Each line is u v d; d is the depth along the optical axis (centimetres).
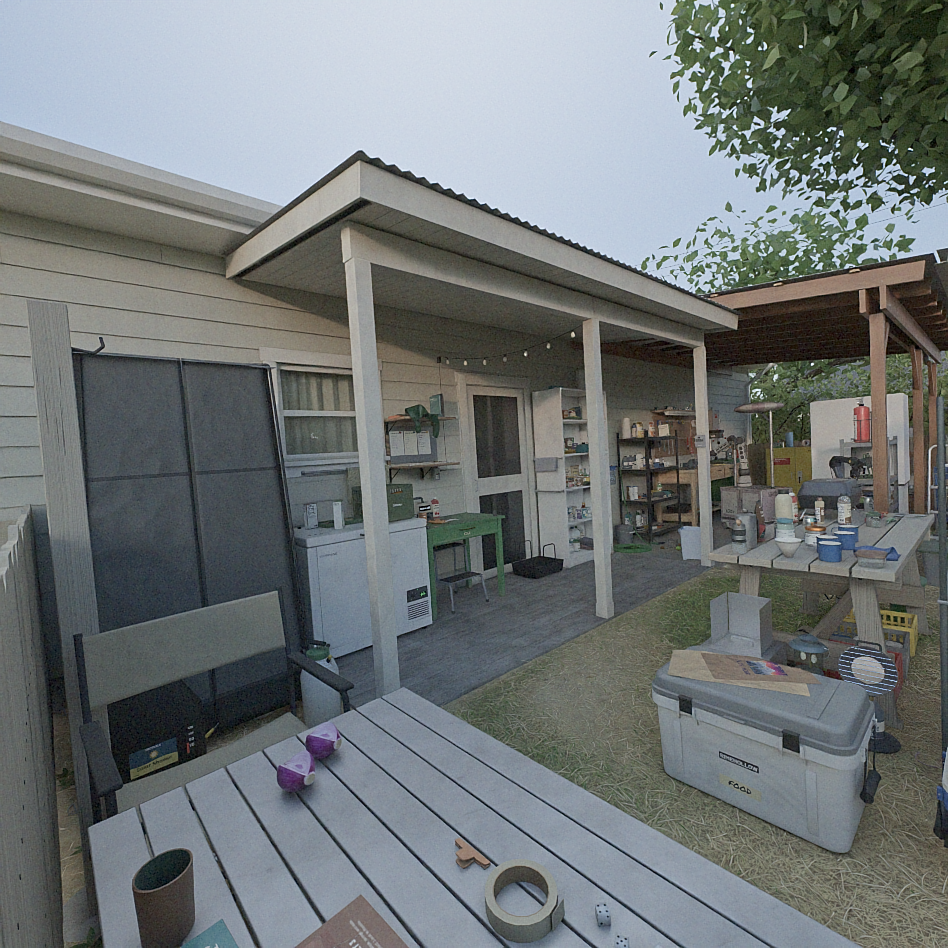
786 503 272.2
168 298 310.2
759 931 60.4
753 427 1116.9
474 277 277.2
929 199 758.5
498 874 68.1
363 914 65.3
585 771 195.9
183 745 200.7
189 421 227.6
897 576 197.5
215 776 97.5
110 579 204.6
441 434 460.5
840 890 138.5
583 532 596.0
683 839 159.4
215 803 89.6
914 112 640.0
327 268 306.8
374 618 235.0
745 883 67.0
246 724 247.2
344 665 310.3
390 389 422.9
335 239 252.9
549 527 541.5
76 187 244.2
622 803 177.3
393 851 76.1
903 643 271.5
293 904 68.0
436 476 450.1
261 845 79.0
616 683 266.6
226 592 234.6
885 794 173.6
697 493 765.8
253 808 87.7
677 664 194.6
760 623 223.0
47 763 140.4
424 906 66.5
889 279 375.6
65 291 275.7
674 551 577.9
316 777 95.2
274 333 355.7
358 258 225.3
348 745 105.3
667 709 186.0
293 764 93.0
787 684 173.9
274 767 100.5
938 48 482.9
